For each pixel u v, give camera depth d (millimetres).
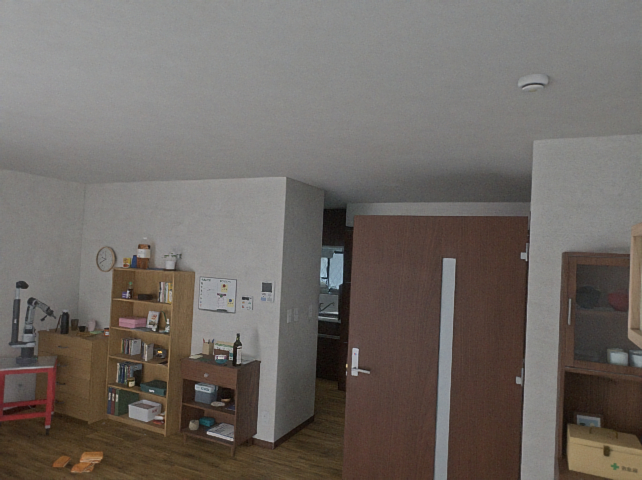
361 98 1918
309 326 4544
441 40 1375
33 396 4692
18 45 1552
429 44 1404
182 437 4137
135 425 4340
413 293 2829
